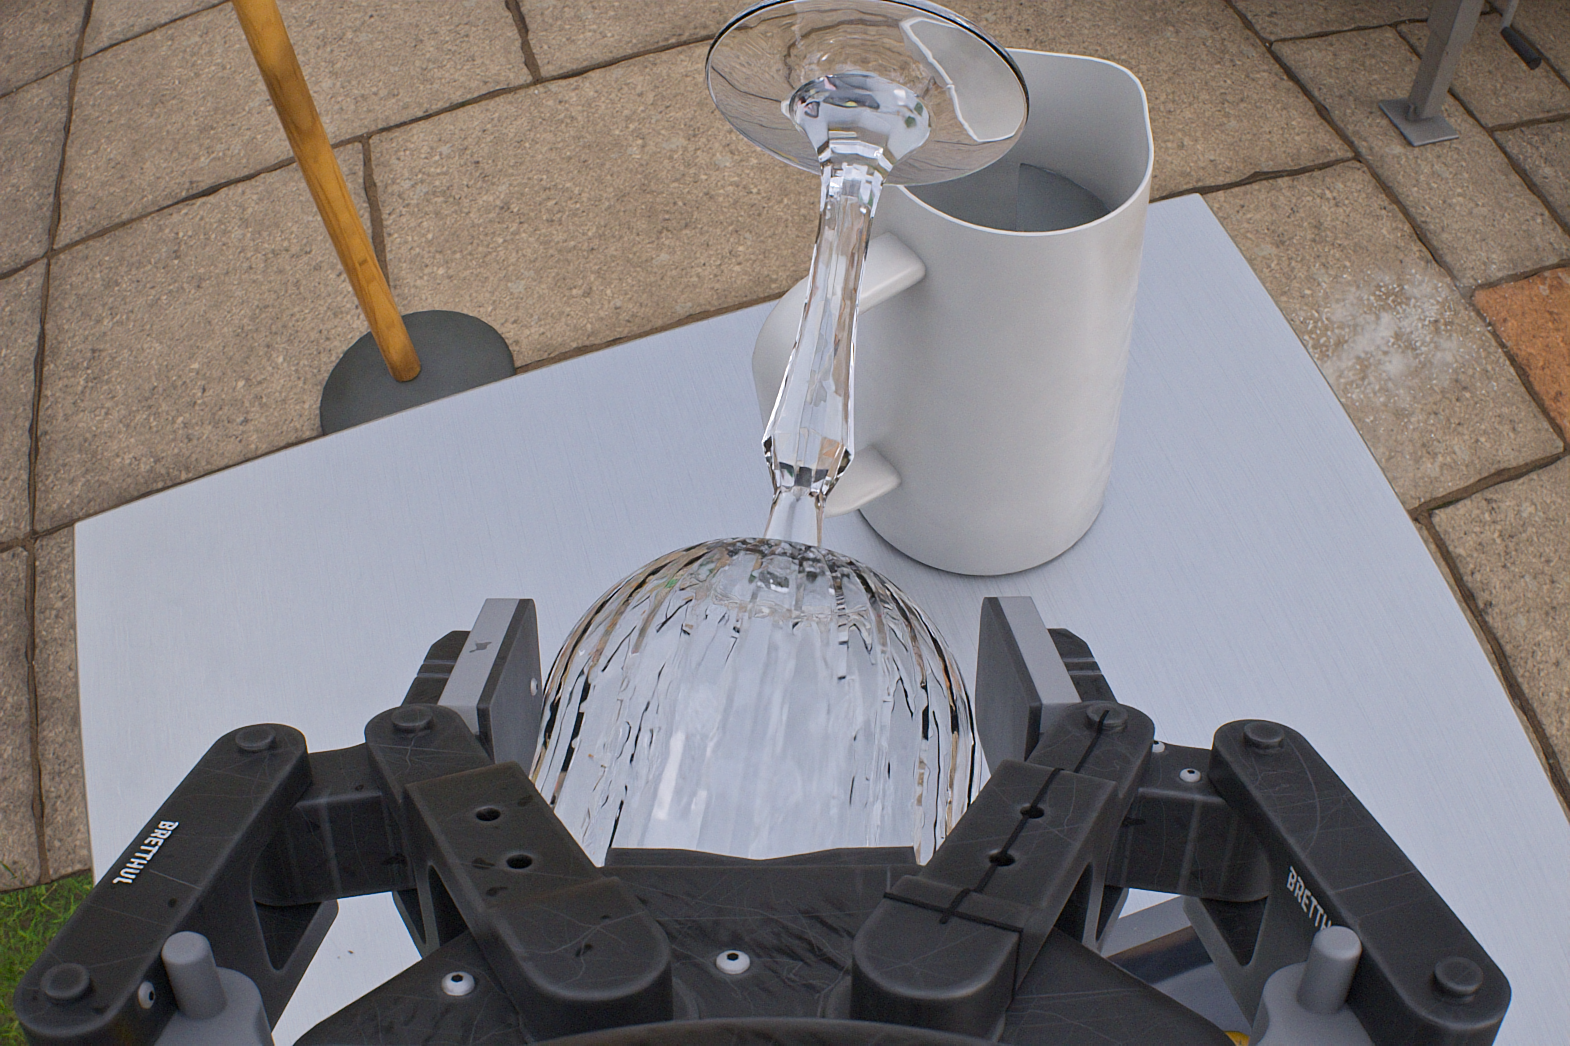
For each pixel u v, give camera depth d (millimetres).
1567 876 445
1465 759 476
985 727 189
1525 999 421
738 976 109
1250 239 1786
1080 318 413
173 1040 104
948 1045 66
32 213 2014
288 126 1278
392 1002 104
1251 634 514
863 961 99
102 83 2197
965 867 115
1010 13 2078
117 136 2098
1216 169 1864
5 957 1324
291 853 142
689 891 122
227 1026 107
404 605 545
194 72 2172
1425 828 463
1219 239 625
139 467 1696
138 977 102
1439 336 1681
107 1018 96
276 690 527
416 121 2029
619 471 573
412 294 1819
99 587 559
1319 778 136
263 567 559
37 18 2378
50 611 1582
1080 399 450
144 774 508
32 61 2284
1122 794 135
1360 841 124
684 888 122
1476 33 2050
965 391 442
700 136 1948
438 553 557
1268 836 129
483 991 106
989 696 186
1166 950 419
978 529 505
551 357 1739
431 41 2138
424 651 533
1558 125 1916
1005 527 503
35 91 2220
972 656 518
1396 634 508
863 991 98
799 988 108
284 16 2234
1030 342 417
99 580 561
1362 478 549
